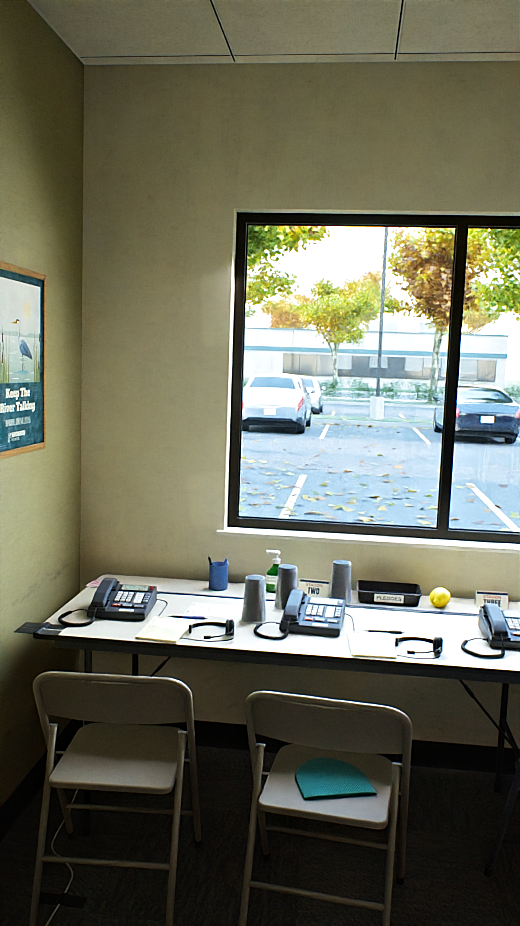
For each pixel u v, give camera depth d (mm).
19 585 2746
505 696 3041
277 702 2132
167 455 3264
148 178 3140
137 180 3146
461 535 3229
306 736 2179
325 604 2789
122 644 2538
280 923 2321
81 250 3193
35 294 2743
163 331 3205
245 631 2662
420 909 2402
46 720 2335
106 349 3243
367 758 2452
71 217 3065
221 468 3242
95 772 2311
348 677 3281
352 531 3282
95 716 2291
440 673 2458
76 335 3185
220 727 3372
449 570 3177
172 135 3109
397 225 3134
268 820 2847
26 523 2780
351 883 2513
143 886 2464
